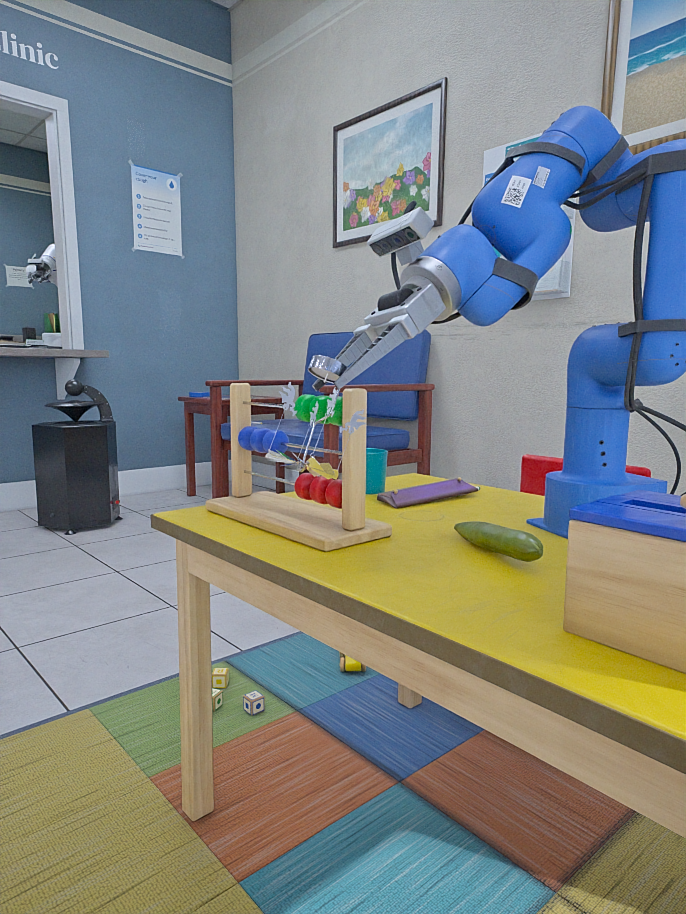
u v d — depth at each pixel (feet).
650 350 2.399
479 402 8.494
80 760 3.870
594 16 6.939
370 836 3.258
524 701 1.689
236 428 3.239
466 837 3.260
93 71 10.567
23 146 19.592
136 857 3.125
